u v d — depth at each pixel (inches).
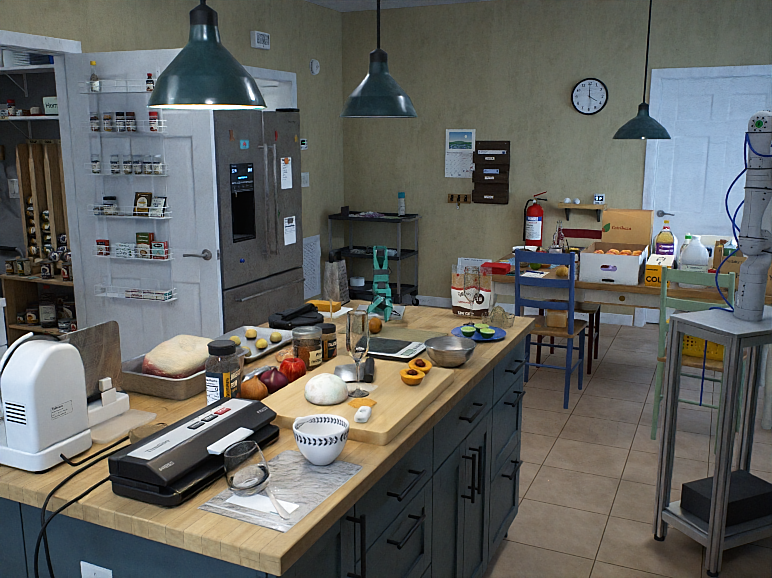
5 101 194.79
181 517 52.82
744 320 106.76
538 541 116.63
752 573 108.06
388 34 266.71
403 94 93.80
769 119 100.75
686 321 107.31
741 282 107.00
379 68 93.94
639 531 119.57
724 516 105.25
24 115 187.47
